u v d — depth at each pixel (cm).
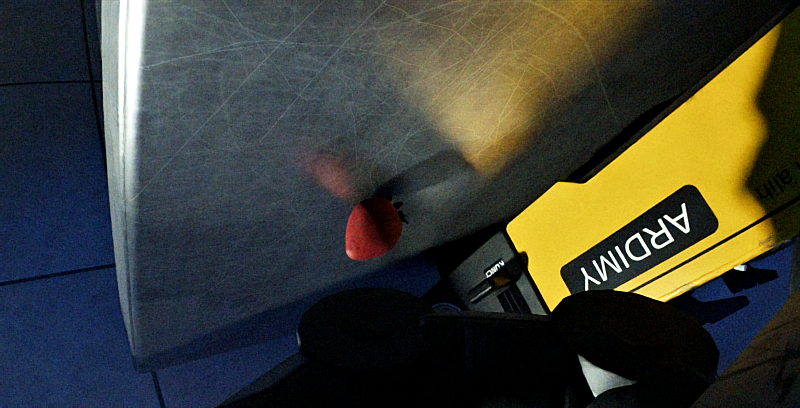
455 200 22.1
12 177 31.0
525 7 11.6
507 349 6.8
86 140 35.3
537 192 26.1
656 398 5.7
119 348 29.8
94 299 30.4
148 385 29.6
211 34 8.7
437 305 28.6
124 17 7.8
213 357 32.6
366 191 17.5
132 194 12.1
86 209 32.9
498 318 7.5
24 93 34.3
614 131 22.3
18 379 25.8
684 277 16.5
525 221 22.2
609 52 15.3
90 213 32.9
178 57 8.8
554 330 7.2
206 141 11.5
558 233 20.8
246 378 33.1
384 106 13.2
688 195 15.8
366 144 14.6
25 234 29.8
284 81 10.7
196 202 13.6
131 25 7.8
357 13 9.8
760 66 12.9
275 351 35.1
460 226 26.0
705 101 14.6
